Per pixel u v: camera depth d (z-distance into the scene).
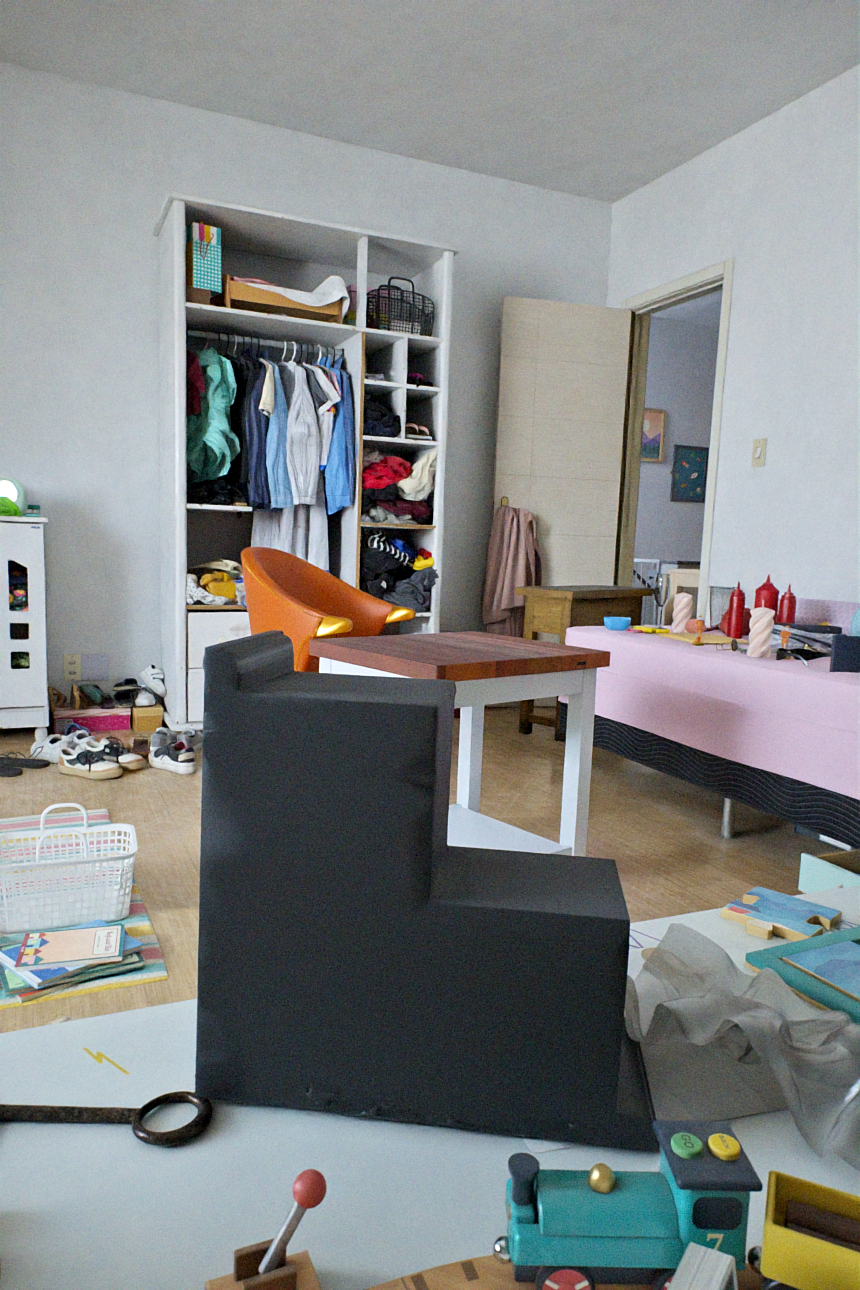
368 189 4.210
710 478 4.086
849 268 3.394
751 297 3.852
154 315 3.908
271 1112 0.452
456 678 1.845
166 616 3.898
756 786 2.556
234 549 4.160
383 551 3.964
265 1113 0.451
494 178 4.456
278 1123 0.444
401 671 1.899
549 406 4.557
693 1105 0.468
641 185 4.498
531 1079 0.431
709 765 2.733
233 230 3.738
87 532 3.919
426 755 0.419
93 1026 0.524
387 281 4.279
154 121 3.806
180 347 3.500
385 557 3.962
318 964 0.438
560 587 4.113
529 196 4.546
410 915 0.429
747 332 3.876
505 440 4.525
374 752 0.422
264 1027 0.445
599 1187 0.331
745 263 3.880
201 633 3.686
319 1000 0.440
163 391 3.817
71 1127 0.436
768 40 3.208
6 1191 0.394
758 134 3.801
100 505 3.925
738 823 2.872
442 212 4.372
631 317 4.648
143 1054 0.498
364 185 4.200
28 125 3.624
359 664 2.018
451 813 2.457
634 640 3.081
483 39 3.259
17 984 1.655
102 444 3.895
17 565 3.609
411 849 0.425
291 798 0.430
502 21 3.144
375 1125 0.445
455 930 0.427
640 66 3.402
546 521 4.641
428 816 0.423
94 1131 0.434
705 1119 0.457
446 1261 0.363
